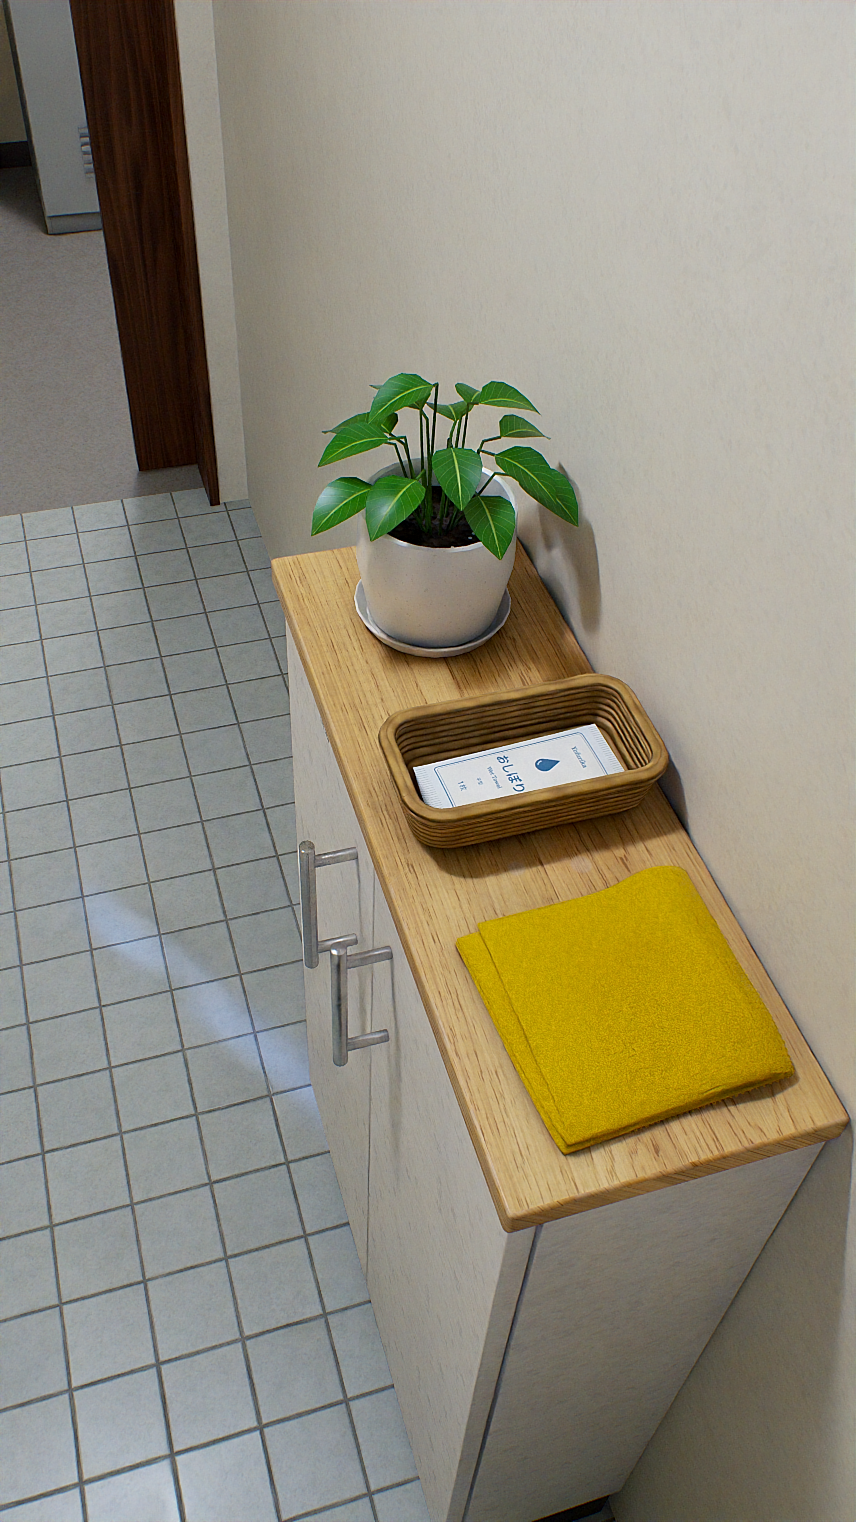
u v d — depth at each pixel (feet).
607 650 3.094
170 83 6.615
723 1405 3.324
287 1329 4.986
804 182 1.974
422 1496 4.612
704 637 2.591
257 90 5.773
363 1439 4.731
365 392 4.923
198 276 7.398
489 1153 2.299
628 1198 2.318
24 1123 5.525
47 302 10.320
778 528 2.240
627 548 2.868
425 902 2.671
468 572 2.977
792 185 2.005
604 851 2.783
